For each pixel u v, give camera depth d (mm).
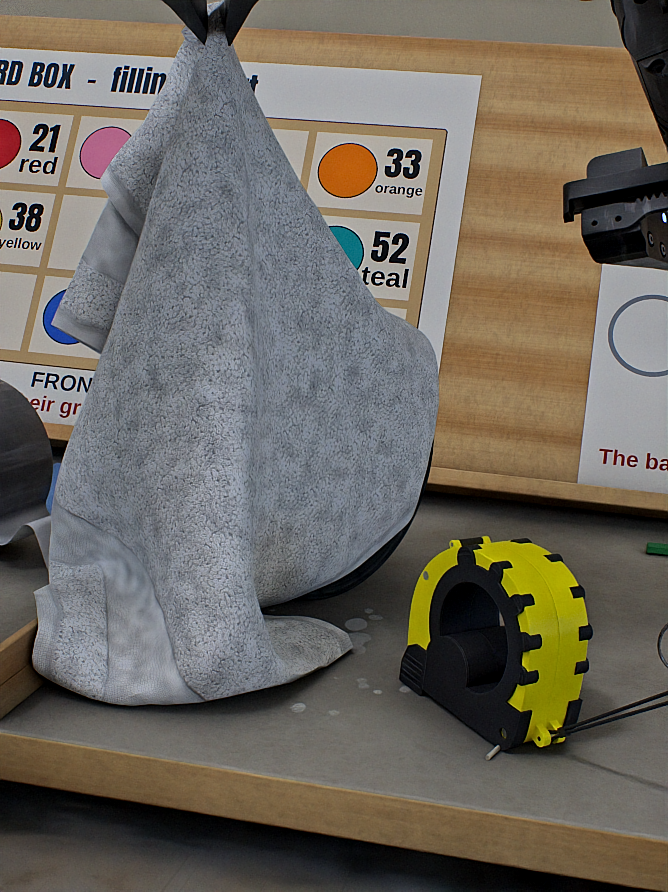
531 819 474
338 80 968
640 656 635
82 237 965
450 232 922
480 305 904
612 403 871
